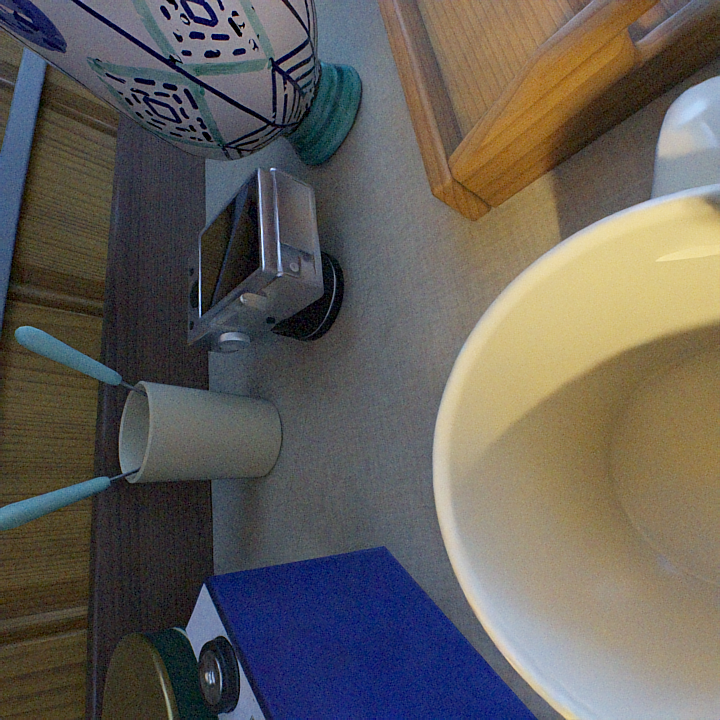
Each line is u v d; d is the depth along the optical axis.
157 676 0.183
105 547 0.295
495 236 0.192
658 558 0.123
